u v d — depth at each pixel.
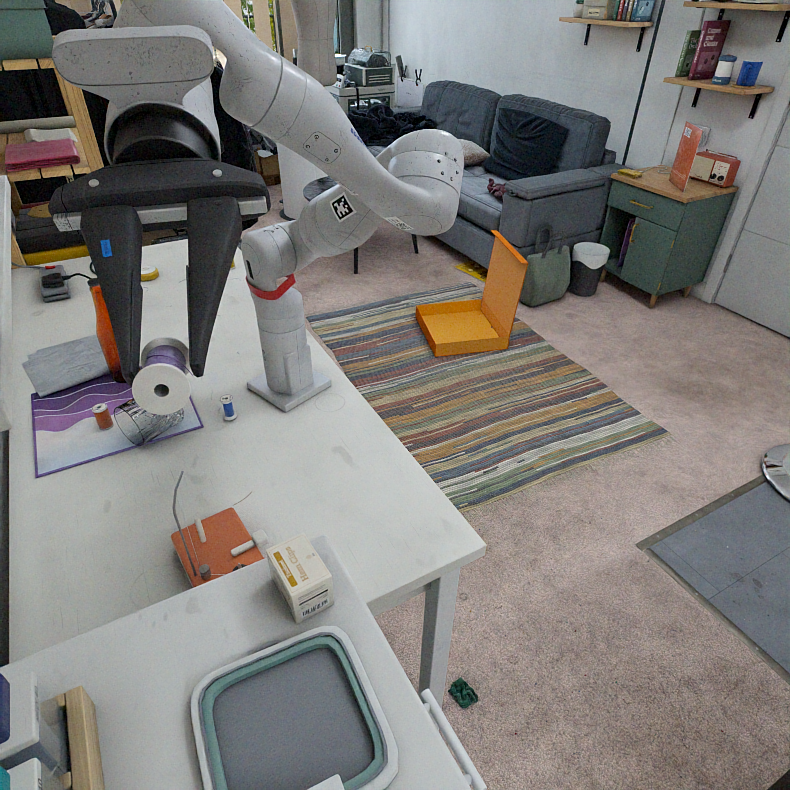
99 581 0.810
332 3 3.843
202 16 0.442
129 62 0.334
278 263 0.978
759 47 2.561
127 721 0.449
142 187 0.342
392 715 0.454
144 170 0.350
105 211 0.336
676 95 2.963
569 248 3.165
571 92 3.551
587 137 3.092
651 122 3.132
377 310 3.027
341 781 0.382
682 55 2.739
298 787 0.411
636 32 3.058
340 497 0.943
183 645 0.500
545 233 3.010
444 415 2.307
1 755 0.350
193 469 0.995
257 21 4.623
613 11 3.038
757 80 2.607
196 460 1.013
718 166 2.756
